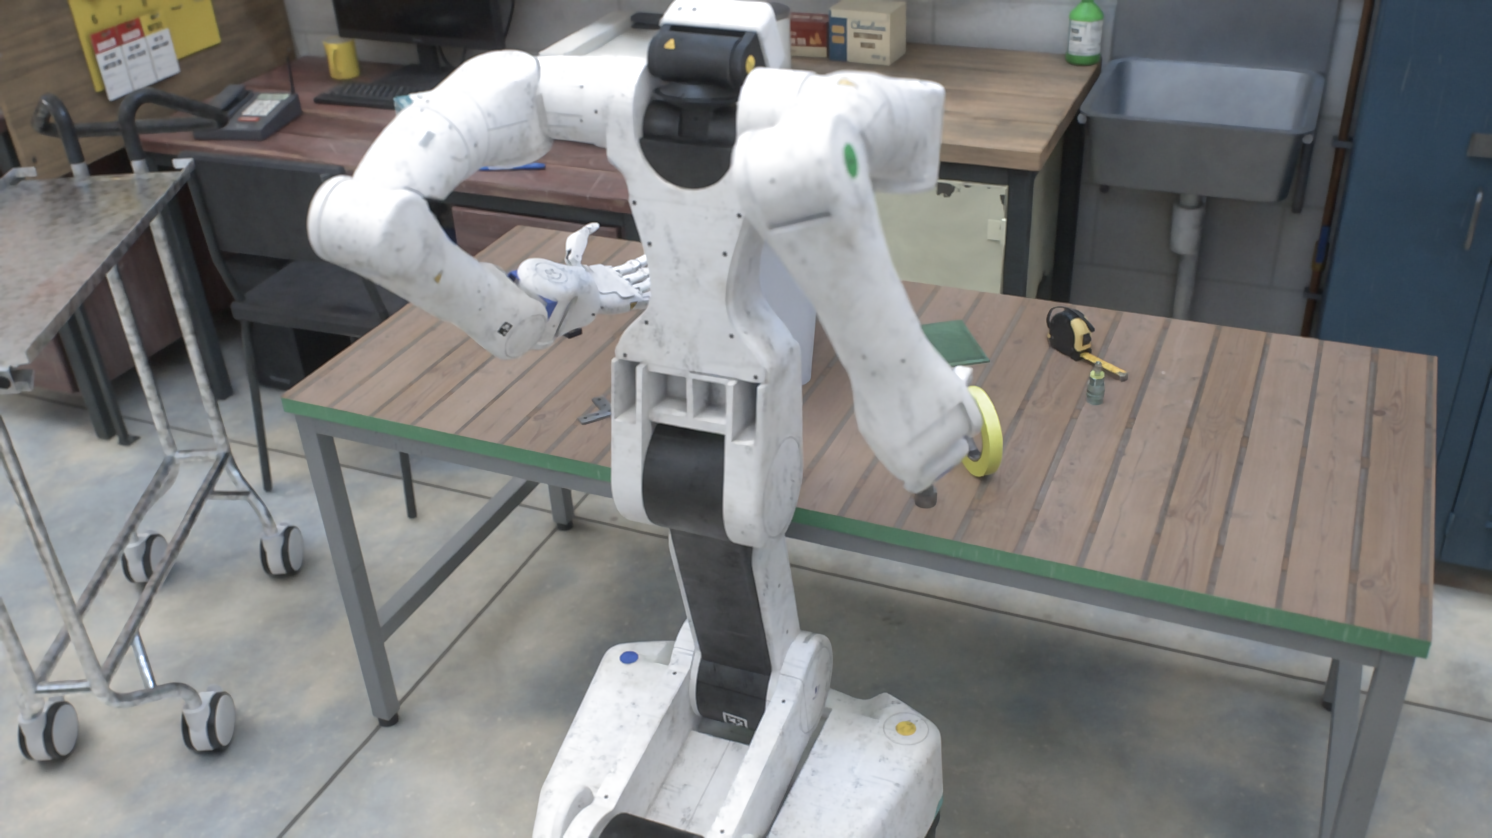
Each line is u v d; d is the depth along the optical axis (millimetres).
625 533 3032
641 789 1829
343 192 1339
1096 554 1726
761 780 1769
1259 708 2483
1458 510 2642
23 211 2391
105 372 3373
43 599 2920
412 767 2450
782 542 1792
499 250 2616
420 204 1357
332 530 2302
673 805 1869
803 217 1138
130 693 2326
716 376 1564
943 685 2571
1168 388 2067
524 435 2033
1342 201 2734
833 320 1201
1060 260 3124
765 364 1538
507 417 2080
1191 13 2804
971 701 2531
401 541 3044
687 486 1611
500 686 2623
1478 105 2268
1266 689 2524
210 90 3509
